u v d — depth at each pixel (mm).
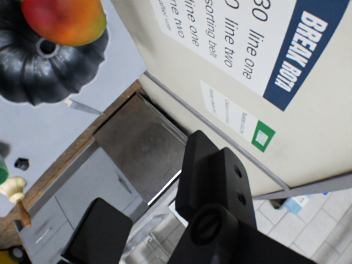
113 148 1621
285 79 325
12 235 1792
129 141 1607
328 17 188
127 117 1691
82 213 1537
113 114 1786
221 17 326
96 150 1702
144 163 1512
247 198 63
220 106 660
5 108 418
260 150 690
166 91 1048
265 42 296
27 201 1675
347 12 165
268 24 264
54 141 591
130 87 1716
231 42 361
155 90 1358
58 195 1645
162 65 798
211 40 405
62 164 1723
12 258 1773
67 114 564
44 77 429
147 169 1490
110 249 108
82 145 1757
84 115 614
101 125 1768
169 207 1549
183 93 882
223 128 830
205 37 412
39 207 1726
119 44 537
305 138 412
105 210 119
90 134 1741
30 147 538
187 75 672
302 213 1663
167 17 463
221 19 330
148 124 1619
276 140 533
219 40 384
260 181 1057
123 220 125
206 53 462
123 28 511
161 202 1383
